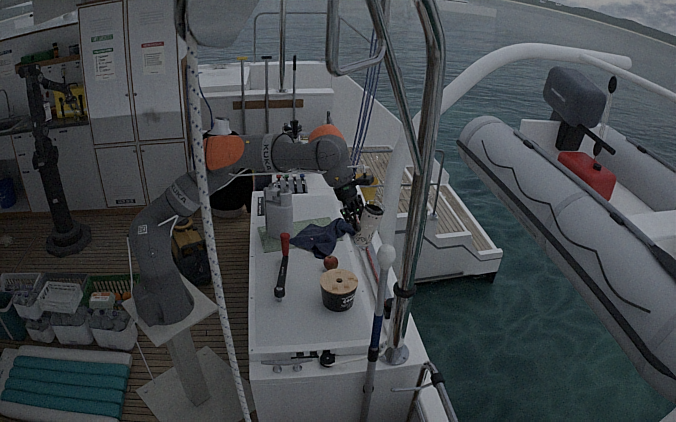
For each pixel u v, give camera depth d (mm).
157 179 3439
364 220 1456
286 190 1804
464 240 4004
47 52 2968
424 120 1000
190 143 3450
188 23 327
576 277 1704
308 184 2501
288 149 1380
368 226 1458
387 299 1562
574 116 2507
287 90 3892
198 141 394
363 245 1503
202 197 424
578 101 2437
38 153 2520
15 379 1740
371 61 652
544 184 2049
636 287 1361
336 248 1892
